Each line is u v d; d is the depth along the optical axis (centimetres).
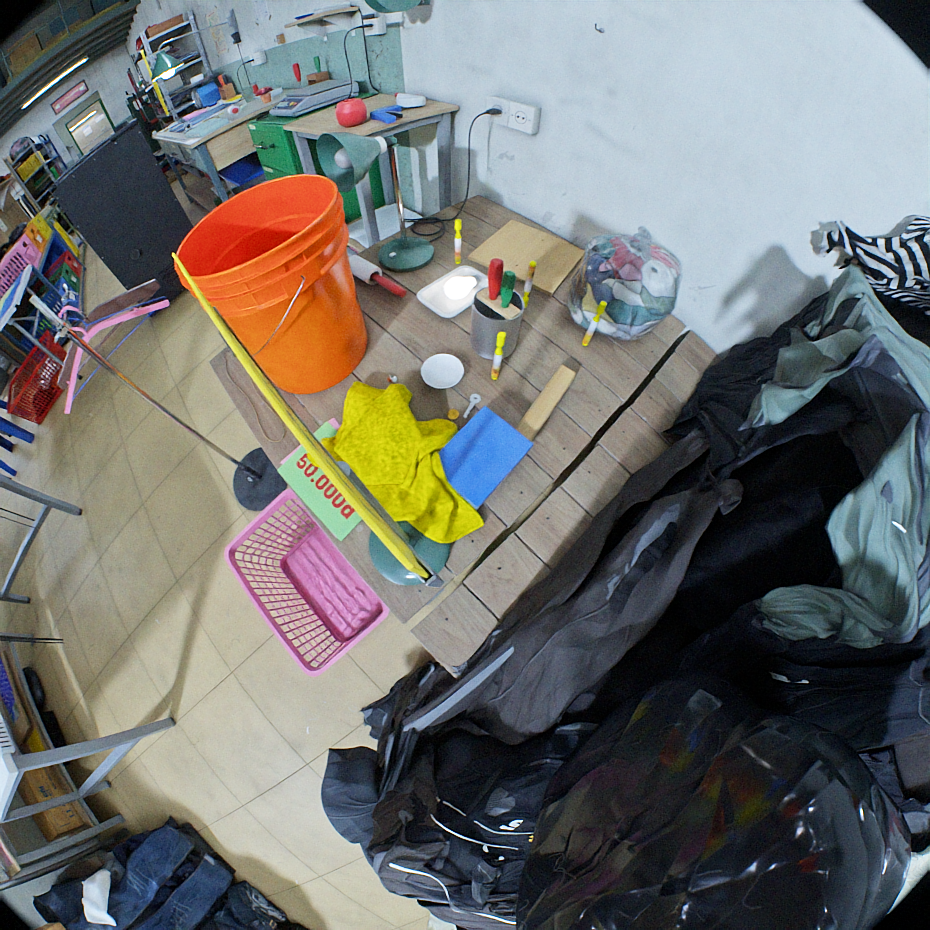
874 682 14.9
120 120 230.3
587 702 39.3
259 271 40.8
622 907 8.8
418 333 80.2
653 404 73.9
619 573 41.9
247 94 120.6
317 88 74.9
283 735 87.0
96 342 148.0
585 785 24.3
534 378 75.8
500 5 36.0
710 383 71.7
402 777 51.1
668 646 41.2
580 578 43.1
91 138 341.7
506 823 30.7
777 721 14.0
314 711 90.6
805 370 21.1
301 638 98.6
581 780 25.5
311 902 58.9
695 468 56.9
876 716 13.6
